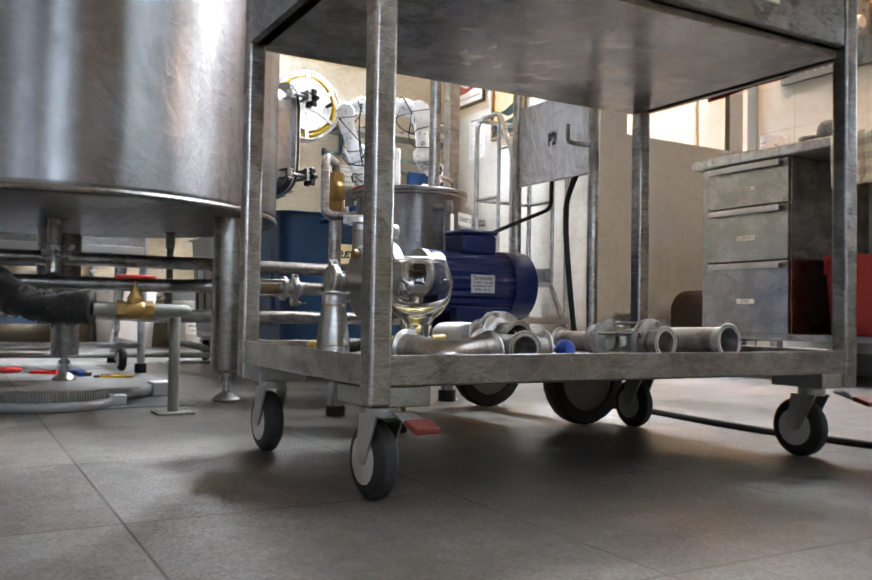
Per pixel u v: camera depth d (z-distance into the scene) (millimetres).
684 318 4878
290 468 1258
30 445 1427
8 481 1129
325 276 1777
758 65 1495
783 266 3242
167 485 1121
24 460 1286
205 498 1047
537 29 1328
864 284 3059
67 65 1771
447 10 1252
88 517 942
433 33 1355
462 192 2285
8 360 3693
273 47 1441
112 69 1815
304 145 5955
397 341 1141
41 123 1749
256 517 955
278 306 2796
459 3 1223
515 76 1590
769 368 1317
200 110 1960
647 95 1709
